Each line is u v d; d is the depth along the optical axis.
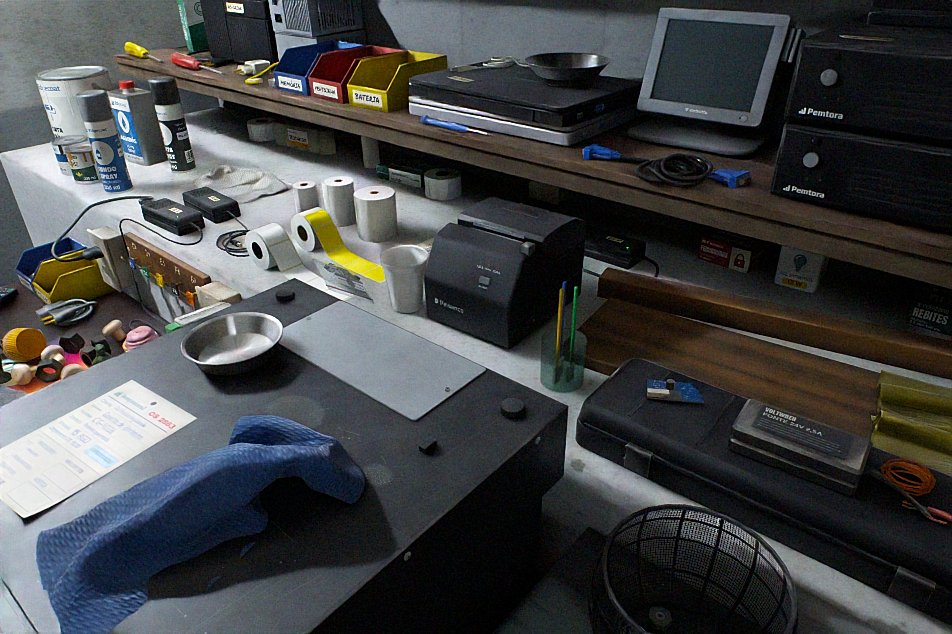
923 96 0.667
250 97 1.433
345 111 1.232
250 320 0.724
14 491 0.530
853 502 0.574
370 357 0.683
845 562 0.570
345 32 1.482
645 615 0.615
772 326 0.894
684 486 0.650
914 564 0.533
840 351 0.865
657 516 0.651
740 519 0.623
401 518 0.501
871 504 0.572
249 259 1.140
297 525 0.496
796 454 0.590
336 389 0.640
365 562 0.467
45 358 1.183
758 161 0.935
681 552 0.648
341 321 0.745
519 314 0.866
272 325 0.712
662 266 1.092
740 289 1.021
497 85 1.094
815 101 0.732
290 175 1.516
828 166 0.752
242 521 0.492
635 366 0.752
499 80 1.128
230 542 0.484
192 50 1.801
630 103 1.082
